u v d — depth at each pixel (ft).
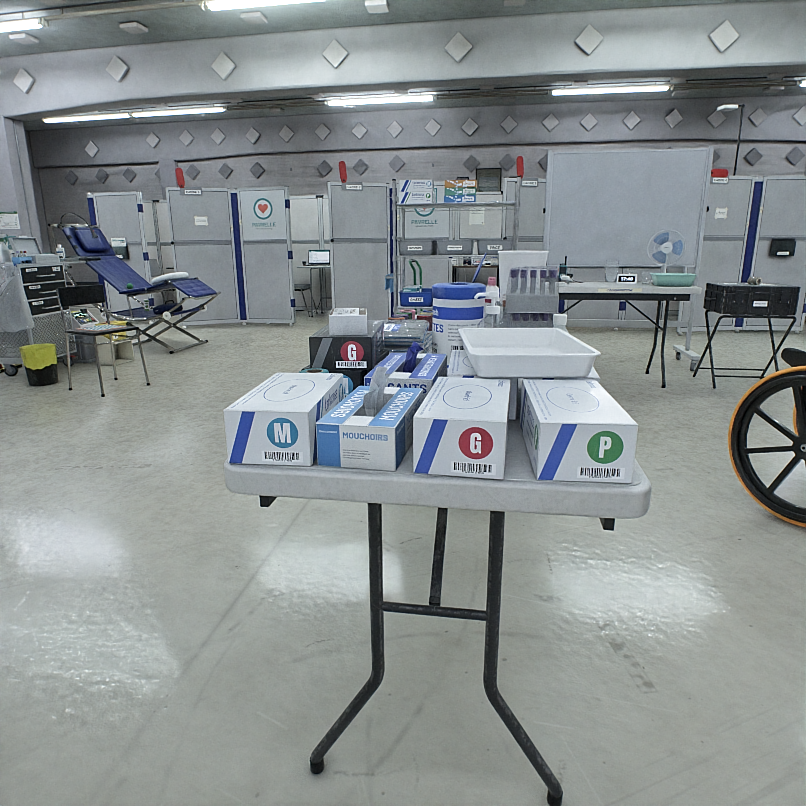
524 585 5.890
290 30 27.653
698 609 5.458
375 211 22.790
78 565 6.315
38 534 7.003
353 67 27.770
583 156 15.258
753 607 5.470
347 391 3.708
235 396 13.368
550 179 15.519
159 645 5.038
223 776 3.774
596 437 2.407
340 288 22.984
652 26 25.265
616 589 5.799
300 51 27.963
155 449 9.930
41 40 28.188
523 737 3.450
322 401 2.862
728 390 13.496
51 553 6.565
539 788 3.671
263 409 2.639
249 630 5.235
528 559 6.375
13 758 3.896
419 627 5.260
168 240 29.969
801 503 7.633
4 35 27.351
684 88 36.590
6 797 3.610
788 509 7.087
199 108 41.965
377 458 2.602
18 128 32.450
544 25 25.957
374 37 27.258
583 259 15.954
